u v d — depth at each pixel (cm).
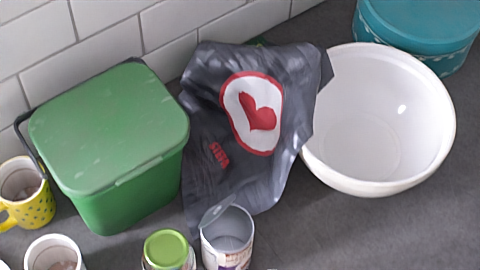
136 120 92.1
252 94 105.3
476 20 113.8
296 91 100.6
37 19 88.8
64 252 97.8
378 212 107.0
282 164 100.3
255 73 104.7
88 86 94.9
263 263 102.1
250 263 102.1
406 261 102.8
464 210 107.5
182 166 105.1
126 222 102.3
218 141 112.9
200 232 93.2
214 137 113.3
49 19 90.2
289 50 104.9
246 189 106.0
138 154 89.3
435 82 105.9
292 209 107.0
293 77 103.5
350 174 109.1
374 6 114.6
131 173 88.3
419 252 103.6
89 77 104.7
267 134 108.3
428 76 106.8
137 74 96.1
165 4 102.6
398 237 104.8
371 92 114.0
